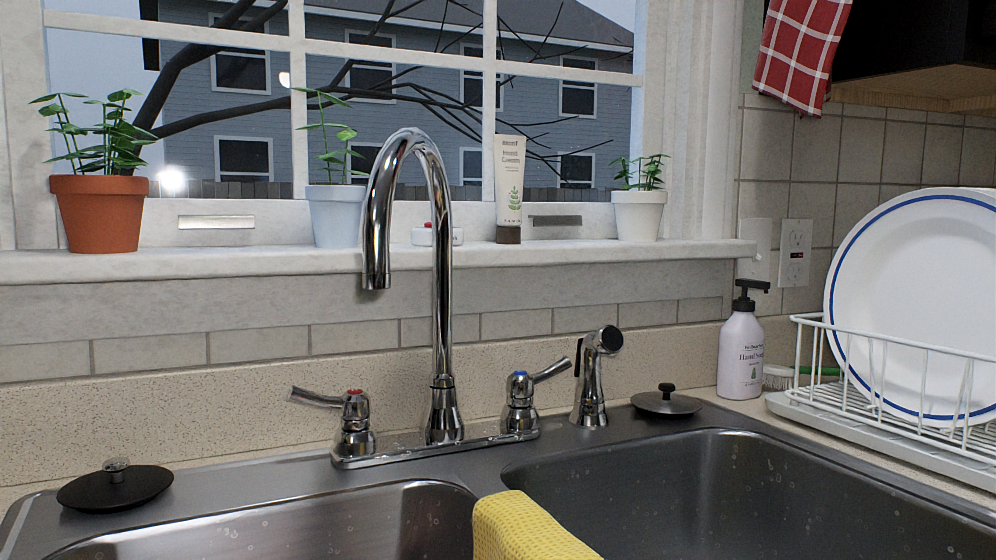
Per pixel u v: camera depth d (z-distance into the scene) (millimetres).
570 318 971
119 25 740
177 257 691
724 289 1092
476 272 887
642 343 1011
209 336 767
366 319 830
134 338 733
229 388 765
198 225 773
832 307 893
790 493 822
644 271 1004
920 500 687
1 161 692
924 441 758
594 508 812
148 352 741
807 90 895
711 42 1012
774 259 1131
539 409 947
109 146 669
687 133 1026
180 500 653
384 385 844
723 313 1097
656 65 1041
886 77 1043
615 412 935
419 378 863
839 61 946
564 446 805
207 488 680
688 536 878
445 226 757
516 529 593
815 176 1149
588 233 1025
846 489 756
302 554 665
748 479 873
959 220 760
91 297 702
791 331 1144
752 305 1001
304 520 664
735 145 1050
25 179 715
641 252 941
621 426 878
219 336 770
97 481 657
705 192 1039
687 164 1033
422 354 861
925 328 801
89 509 609
